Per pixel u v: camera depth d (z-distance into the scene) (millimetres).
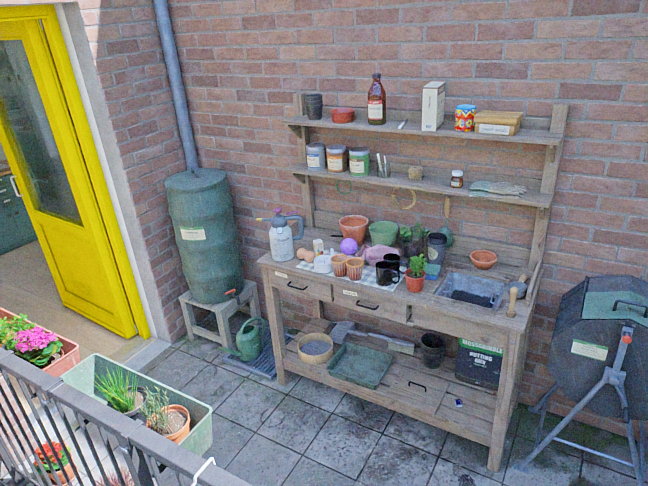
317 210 2735
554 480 2198
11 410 1858
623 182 1893
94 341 3360
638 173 1853
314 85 2420
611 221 1980
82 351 3268
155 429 1417
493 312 1934
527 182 2054
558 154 1915
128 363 3125
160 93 2809
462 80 2042
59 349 1729
